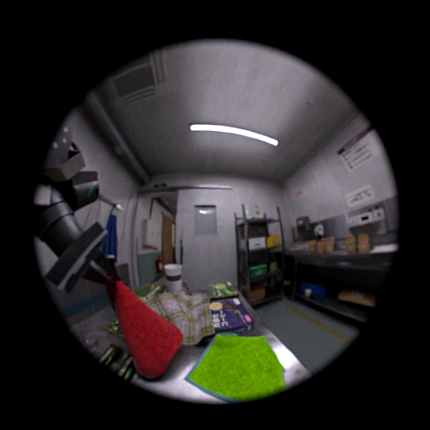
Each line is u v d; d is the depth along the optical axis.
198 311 0.228
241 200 1.689
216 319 0.182
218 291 0.361
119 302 0.071
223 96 0.426
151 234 1.873
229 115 0.662
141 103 0.303
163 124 0.669
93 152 0.323
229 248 1.415
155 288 0.341
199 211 1.545
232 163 1.540
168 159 1.294
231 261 1.371
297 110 0.364
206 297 0.358
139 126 0.565
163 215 2.833
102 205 0.659
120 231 1.021
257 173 1.788
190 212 1.473
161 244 2.622
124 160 0.901
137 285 1.099
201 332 0.129
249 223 1.300
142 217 1.691
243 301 0.309
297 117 0.452
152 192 1.521
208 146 1.153
